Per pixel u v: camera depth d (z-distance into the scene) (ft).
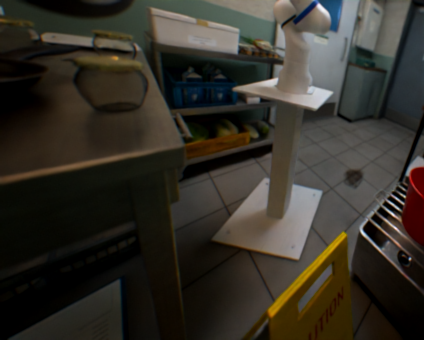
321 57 7.009
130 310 1.576
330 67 7.600
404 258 2.874
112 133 0.808
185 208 3.098
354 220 3.667
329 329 1.390
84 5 0.621
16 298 1.438
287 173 2.964
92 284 1.664
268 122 5.754
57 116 0.826
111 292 1.637
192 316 2.012
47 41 1.617
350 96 8.537
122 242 1.960
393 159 6.390
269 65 5.268
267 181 4.039
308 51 2.460
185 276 2.302
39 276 1.482
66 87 1.071
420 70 9.117
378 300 2.317
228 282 2.345
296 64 2.410
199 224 2.913
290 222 3.267
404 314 2.073
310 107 2.174
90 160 0.655
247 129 4.419
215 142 3.796
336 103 8.840
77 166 0.626
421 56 9.015
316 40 6.527
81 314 1.490
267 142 4.736
